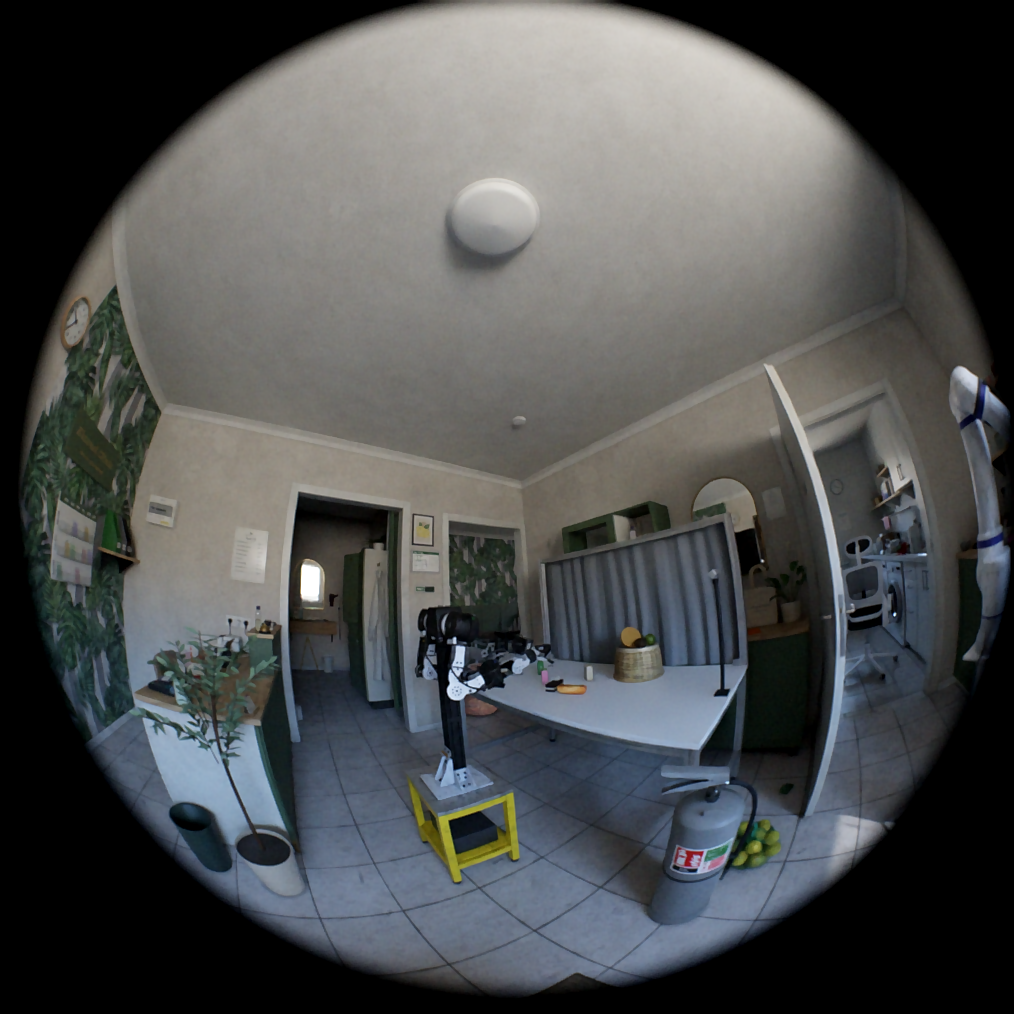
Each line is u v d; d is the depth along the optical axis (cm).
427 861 59.3
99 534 55.6
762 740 95.0
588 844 71.1
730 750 115.5
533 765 155.6
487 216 83.6
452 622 93.0
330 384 175.4
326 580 426.6
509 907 34.9
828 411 124.3
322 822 66.8
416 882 44.3
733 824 28.8
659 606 161.6
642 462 249.7
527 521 361.4
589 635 198.9
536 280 122.8
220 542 157.7
